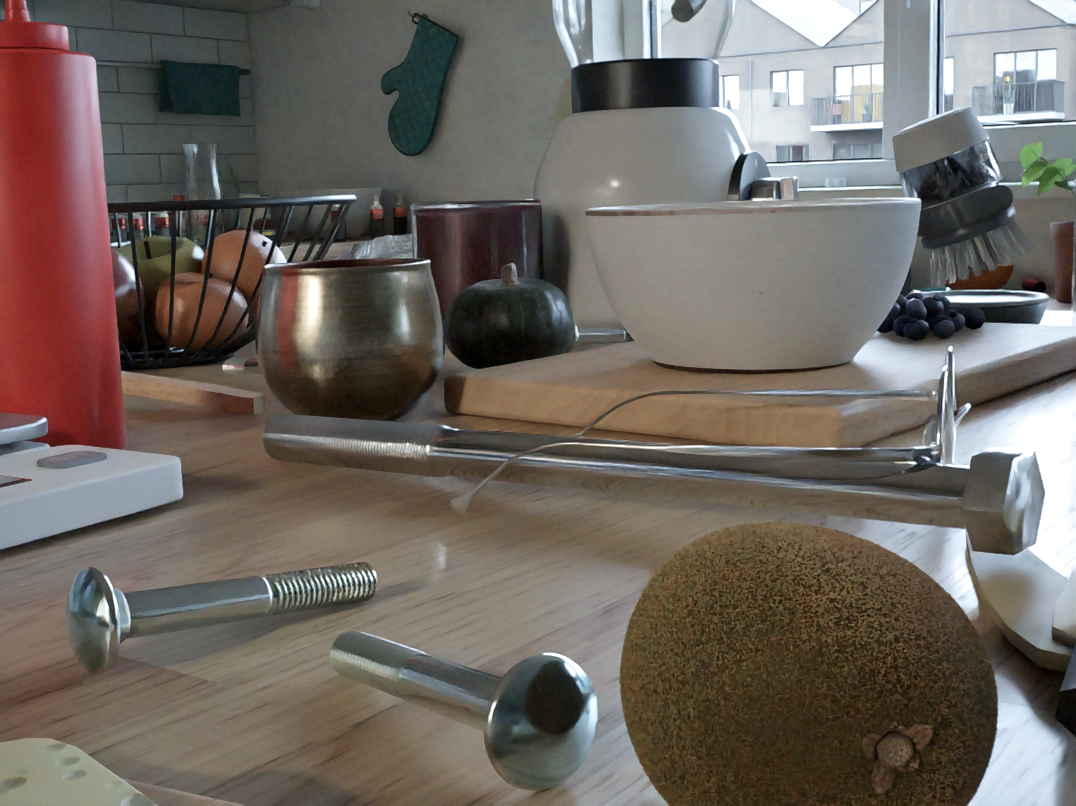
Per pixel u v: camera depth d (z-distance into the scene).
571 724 0.227
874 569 0.187
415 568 0.367
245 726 0.261
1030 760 0.234
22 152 0.508
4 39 0.510
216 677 0.289
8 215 0.511
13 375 0.521
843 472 0.360
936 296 0.709
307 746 0.251
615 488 0.411
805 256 0.550
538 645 0.302
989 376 0.594
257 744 0.253
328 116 3.250
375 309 0.569
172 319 0.777
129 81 3.089
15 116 0.506
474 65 2.974
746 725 0.177
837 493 0.360
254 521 0.426
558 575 0.356
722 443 0.527
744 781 0.178
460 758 0.243
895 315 0.702
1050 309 1.974
